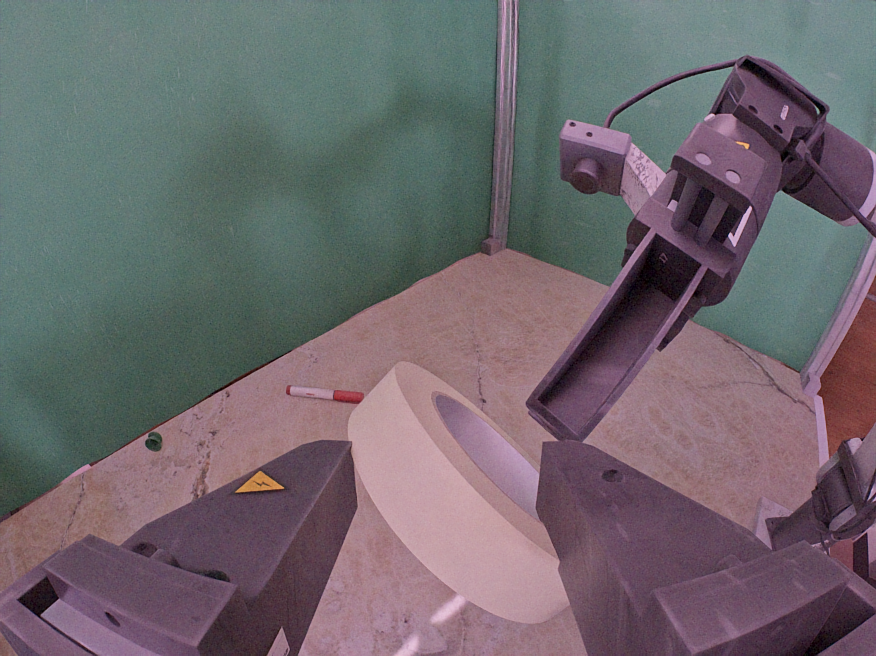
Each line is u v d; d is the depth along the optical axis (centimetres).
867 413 70.5
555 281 93.8
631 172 15.7
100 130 31.6
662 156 68.2
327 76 53.1
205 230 49.8
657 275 12.7
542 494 10.4
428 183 82.1
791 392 55.6
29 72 20.7
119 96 31.6
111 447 46.3
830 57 31.6
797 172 14.0
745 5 38.6
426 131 75.0
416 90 68.3
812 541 24.8
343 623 31.3
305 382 63.8
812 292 53.5
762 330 65.3
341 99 57.2
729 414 53.5
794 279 55.8
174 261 47.6
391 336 74.9
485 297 87.1
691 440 50.1
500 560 8.0
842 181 12.0
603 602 5.1
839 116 35.7
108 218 37.0
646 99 64.2
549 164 88.9
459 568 8.1
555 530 8.7
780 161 12.7
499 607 8.1
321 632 30.2
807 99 11.6
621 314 13.5
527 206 100.2
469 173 91.5
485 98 83.4
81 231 34.6
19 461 32.6
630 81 64.6
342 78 55.3
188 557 5.0
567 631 29.7
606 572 5.3
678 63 55.3
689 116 59.8
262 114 48.1
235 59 40.9
